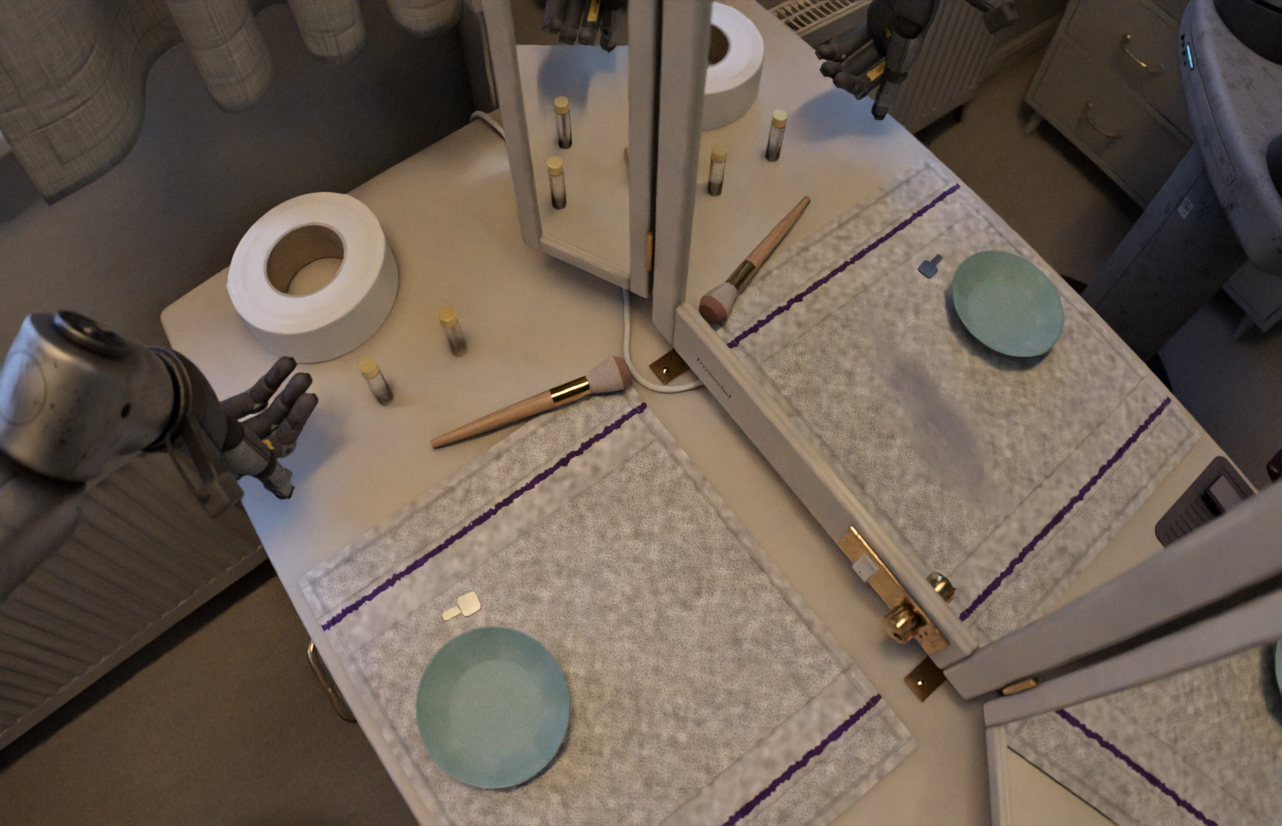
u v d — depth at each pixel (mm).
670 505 677
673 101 472
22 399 352
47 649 1035
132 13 566
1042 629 438
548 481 683
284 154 866
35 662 1034
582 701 608
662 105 486
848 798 581
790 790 583
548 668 604
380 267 712
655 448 698
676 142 497
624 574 651
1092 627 395
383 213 803
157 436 446
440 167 830
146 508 986
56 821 1182
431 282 769
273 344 703
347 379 723
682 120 476
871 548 580
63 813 1190
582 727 600
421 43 880
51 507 358
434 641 623
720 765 590
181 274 884
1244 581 286
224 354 731
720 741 598
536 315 756
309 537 659
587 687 613
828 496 596
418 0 586
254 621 1364
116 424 393
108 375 375
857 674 621
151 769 1239
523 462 689
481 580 646
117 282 824
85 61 487
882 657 631
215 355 730
